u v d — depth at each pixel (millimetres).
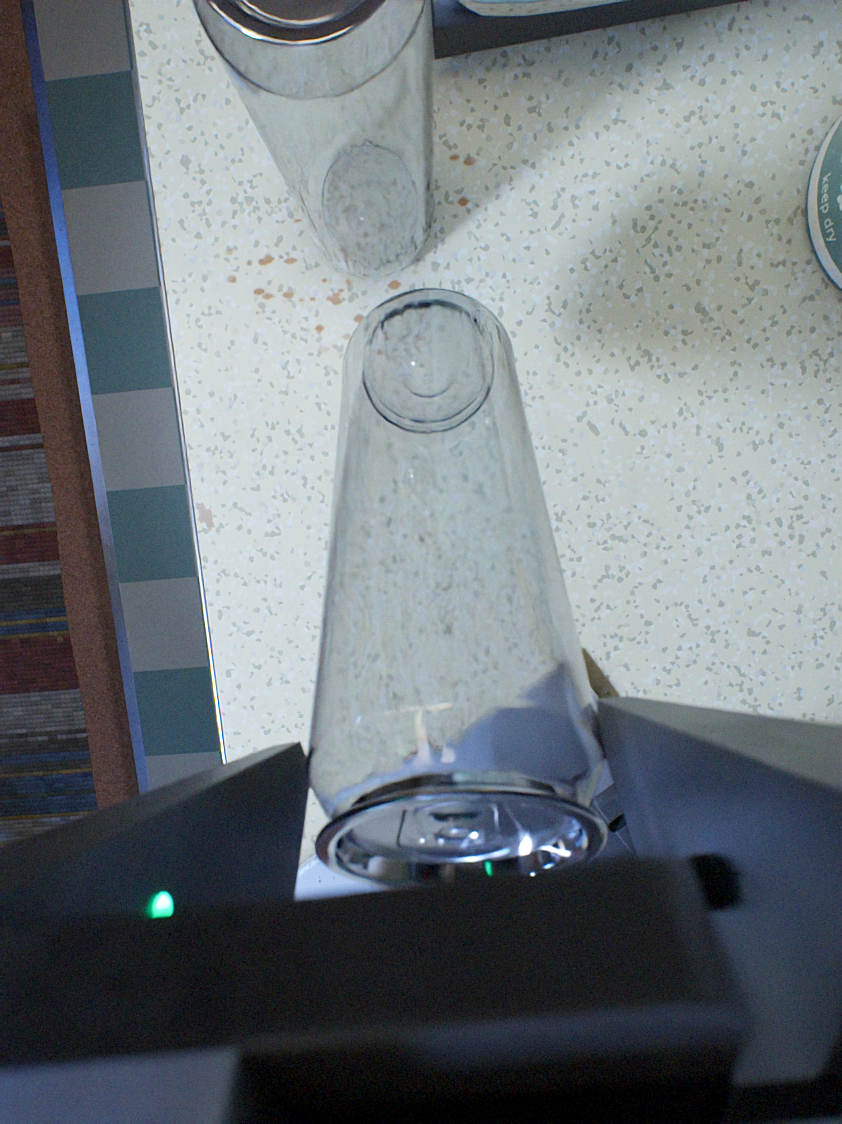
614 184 307
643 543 332
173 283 322
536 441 326
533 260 313
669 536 330
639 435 324
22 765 1330
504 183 309
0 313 1196
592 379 321
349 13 145
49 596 1273
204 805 87
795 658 337
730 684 341
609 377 320
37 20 1122
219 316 323
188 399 330
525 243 312
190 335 325
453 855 142
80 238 1173
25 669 1298
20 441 1230
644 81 300
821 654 336
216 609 346
